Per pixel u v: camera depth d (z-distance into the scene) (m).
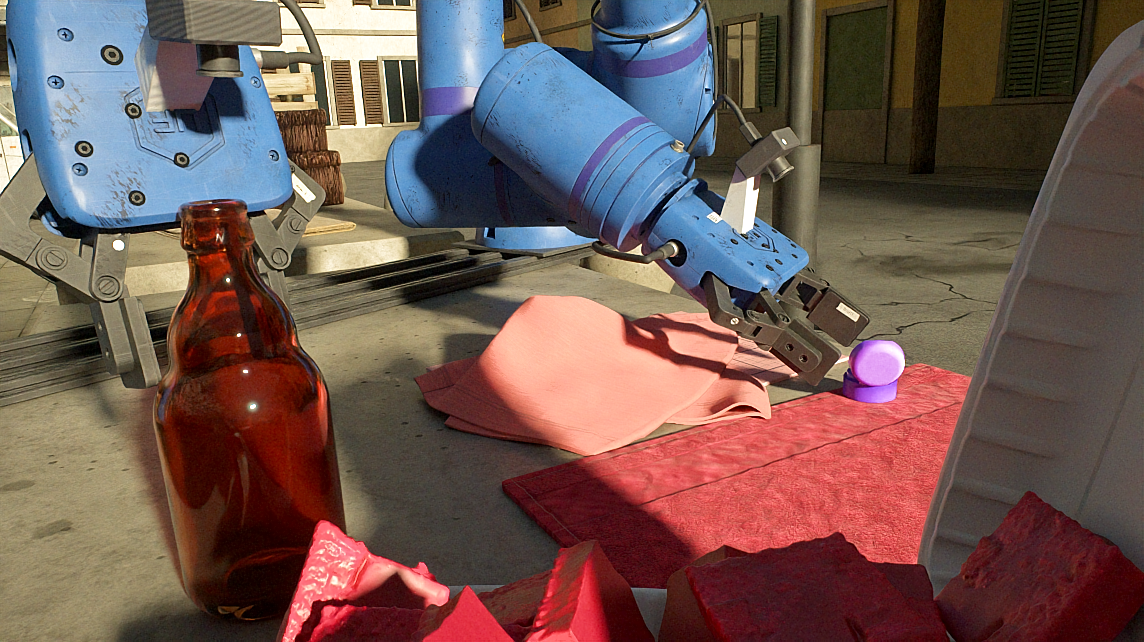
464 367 0.646
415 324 0.859
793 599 0.219
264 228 0.380
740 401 0.548
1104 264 0.247
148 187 0.330
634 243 0.644
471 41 0.742
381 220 1.785
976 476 0.267
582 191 0.598
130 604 0.370
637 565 0.377
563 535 0.407
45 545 0.427
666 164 0.583
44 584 0.390
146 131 0.331
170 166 0.336
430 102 0.755
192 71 0.325
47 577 0.396
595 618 0.228
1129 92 0.224
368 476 0.494
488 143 0.645
